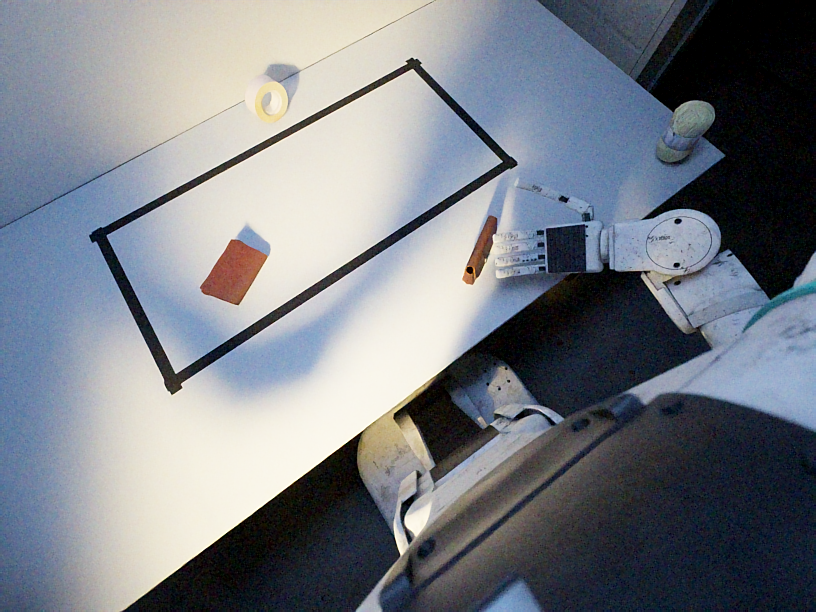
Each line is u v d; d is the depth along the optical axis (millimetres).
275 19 698
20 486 553
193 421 580
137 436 574
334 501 1198
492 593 76
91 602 506
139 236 686
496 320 626
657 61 941
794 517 61
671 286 454
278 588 1124
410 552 113
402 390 591
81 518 538
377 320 629
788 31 1699
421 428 745
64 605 505
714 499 69
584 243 511
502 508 104
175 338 623
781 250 1462
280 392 592
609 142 741
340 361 607
